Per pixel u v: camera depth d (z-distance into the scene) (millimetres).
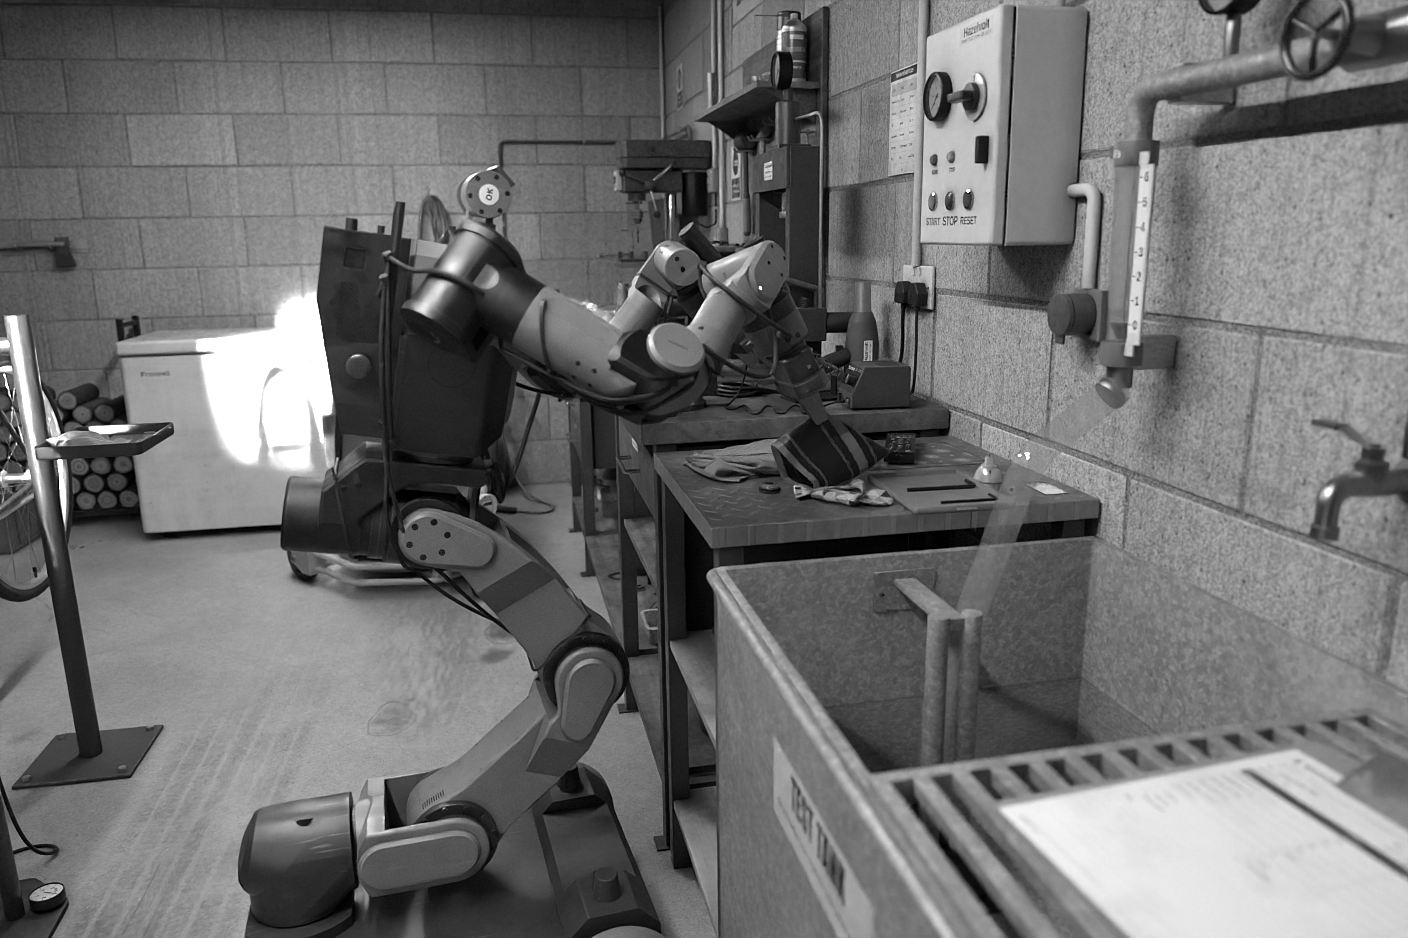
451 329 1229
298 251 4642
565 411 5077
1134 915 631
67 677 2380
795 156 2216
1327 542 1082
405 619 3331
